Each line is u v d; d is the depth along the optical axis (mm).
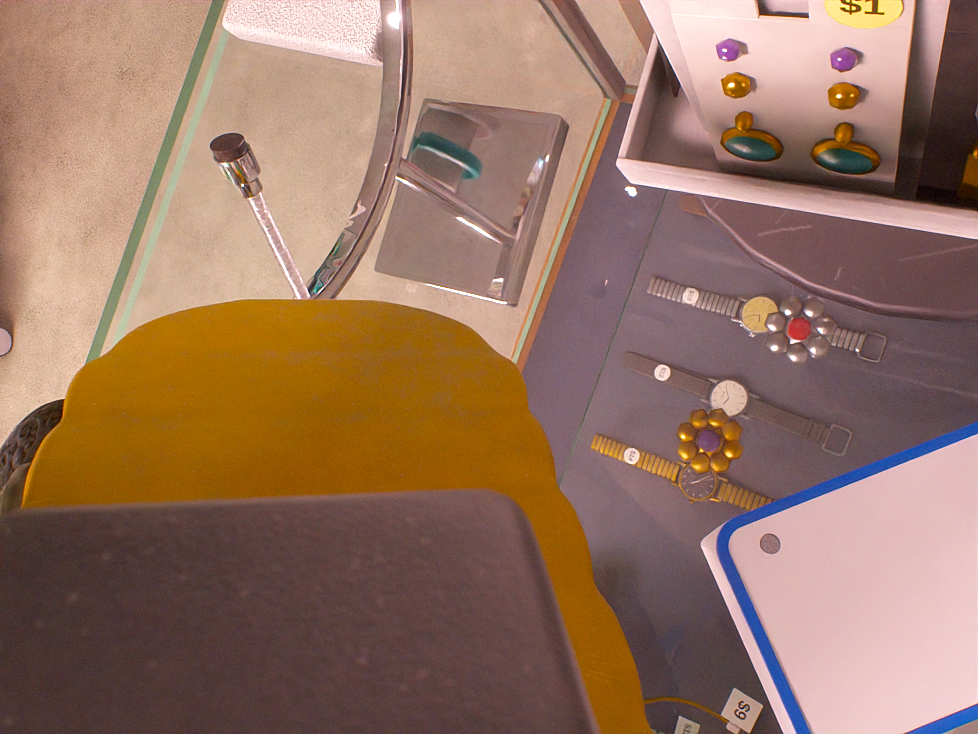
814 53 185
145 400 153
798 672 213
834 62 179
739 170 256
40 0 2035
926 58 182
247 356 169
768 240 283
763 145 229
